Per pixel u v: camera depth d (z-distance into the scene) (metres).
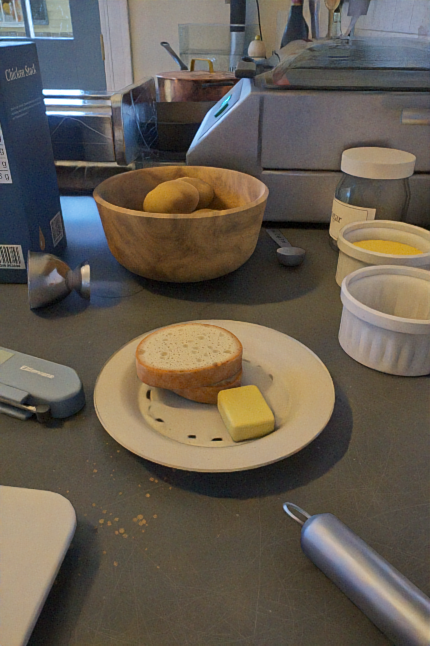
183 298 0.452
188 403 0.315
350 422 0.314
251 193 0.492
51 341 0.390
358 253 0.433
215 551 0.237
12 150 0.410
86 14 1.950
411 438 0.302
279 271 0.501
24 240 0.450
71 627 0.207
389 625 0.190
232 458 0.263
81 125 0.530
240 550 0.238
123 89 0.548
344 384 0.347
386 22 1.233
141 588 0.222
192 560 0.233
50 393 0.309
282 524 0.250
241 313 0.429
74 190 0.662
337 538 0.216
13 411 0.315
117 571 0.228
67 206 0.670
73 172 0.673
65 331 0.403
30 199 0.445
